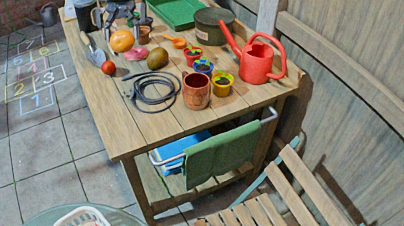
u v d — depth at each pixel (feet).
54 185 5.433
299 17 3.306
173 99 3.262
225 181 4.810
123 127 3.008
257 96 3.351
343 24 2.720
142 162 4.999
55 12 10.222
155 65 3.548
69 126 6.504
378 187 3.024
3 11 8.896
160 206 4.446
